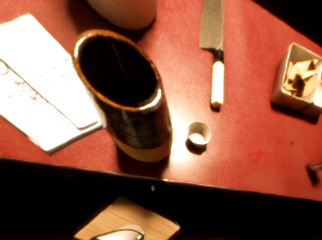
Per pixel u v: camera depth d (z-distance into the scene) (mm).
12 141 227
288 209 1566
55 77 210
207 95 285
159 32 236
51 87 212
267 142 356
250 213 1489
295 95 313
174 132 289
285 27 287
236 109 310
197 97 281
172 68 256
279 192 418
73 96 221
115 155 272
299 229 1418
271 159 375
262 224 1586
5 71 198
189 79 268
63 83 214
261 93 314
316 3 1014
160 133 191
